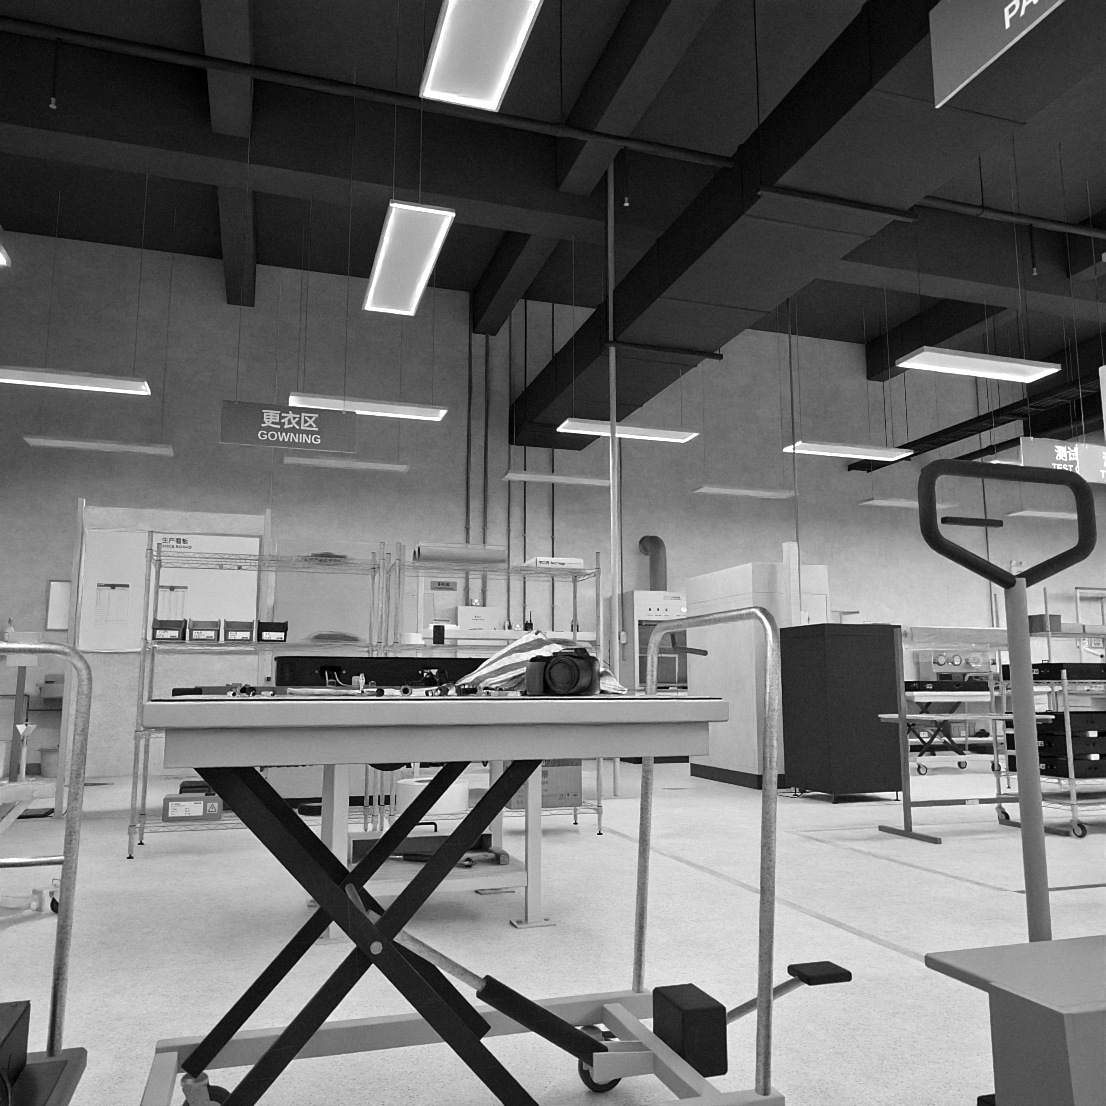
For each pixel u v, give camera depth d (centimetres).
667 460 1109.7
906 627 516.5
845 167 489.9
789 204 527.5
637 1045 168.4
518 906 341.3
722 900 351.1
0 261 468.3
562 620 1041.4
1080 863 425.3
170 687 599.2
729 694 782.2
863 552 1177.3
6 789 312.7
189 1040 166.6
